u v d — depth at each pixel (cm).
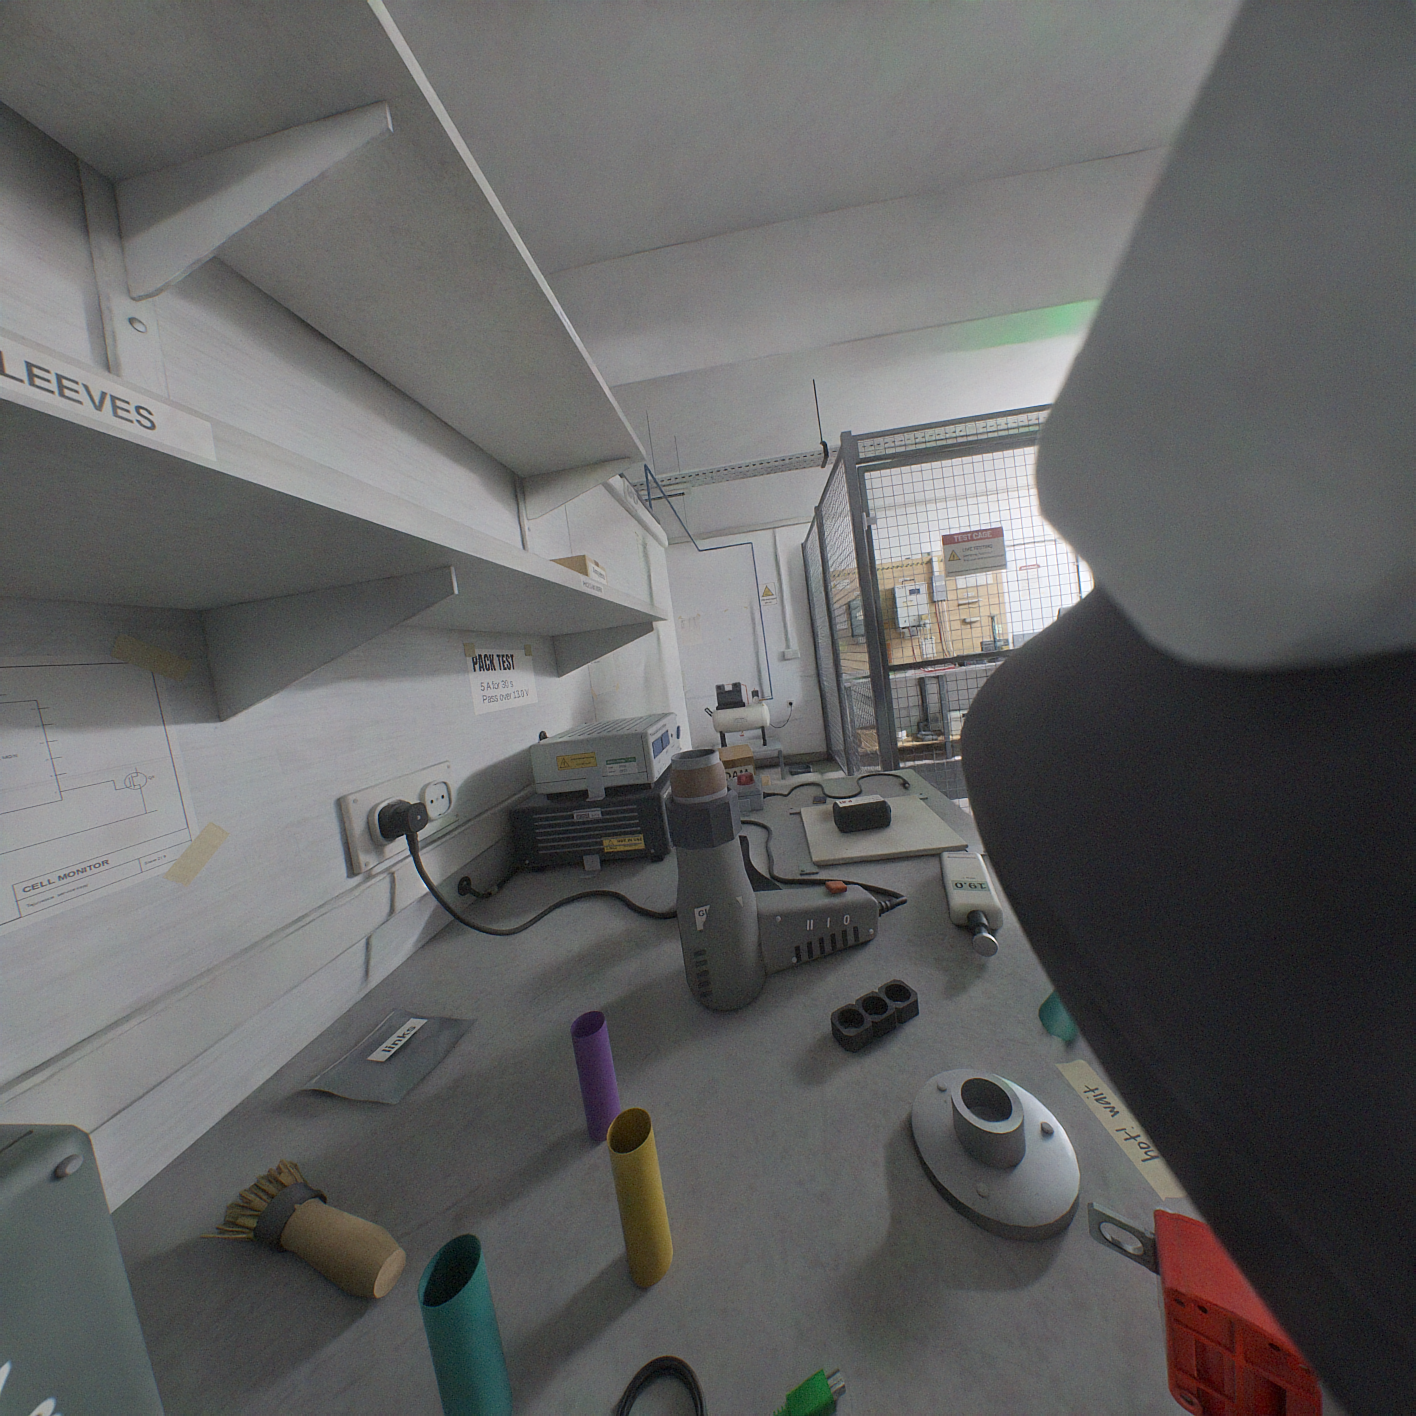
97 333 32.1
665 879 59.9
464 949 49.2
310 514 20.5
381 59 28.8
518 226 184.6
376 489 22.9
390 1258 20.6
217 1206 25.1
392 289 45.8
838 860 57.4
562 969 43.7
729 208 189.7
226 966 31.7
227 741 34.9
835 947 40.4
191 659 33.3
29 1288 8.6
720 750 217.2
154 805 30.0
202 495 17.4
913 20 135.8
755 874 51.5
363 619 33.1
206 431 15.5
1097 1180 21.2
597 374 65.9
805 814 74.0
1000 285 192.3
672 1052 32.5
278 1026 35.5
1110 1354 15.9
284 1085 33.4
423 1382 17.5
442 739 59.0
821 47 139.9
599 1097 26.6
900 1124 25.3
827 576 330.2
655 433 373.0
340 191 36.1
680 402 229.4
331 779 43.1
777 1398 16.1
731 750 213.3
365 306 47.3
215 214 32.3
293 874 38.4
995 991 33.8
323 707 43.3
